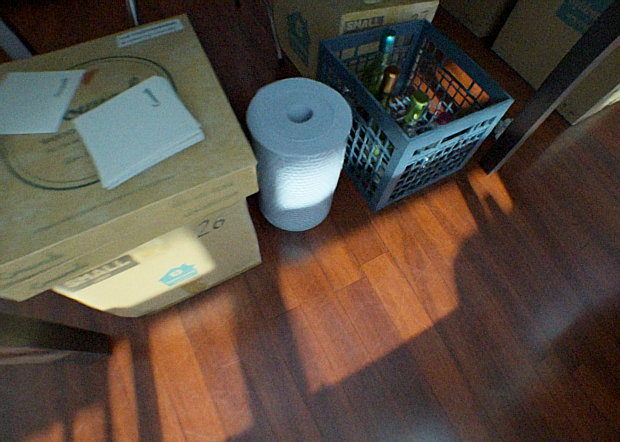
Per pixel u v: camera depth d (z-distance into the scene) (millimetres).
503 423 597
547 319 707
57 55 435
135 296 537
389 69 603
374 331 678
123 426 552
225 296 691
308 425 583
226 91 971
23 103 385
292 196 625
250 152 368
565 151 975
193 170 352
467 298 723
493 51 1204
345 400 610
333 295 709
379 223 798
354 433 580
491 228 814
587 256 795
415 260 759
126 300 532
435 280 739
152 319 654
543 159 947
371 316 693
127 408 567
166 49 449
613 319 715
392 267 748
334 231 780
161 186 341
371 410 603
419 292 724
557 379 642
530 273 761
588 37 510
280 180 584
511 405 614
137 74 421
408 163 658
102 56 437
